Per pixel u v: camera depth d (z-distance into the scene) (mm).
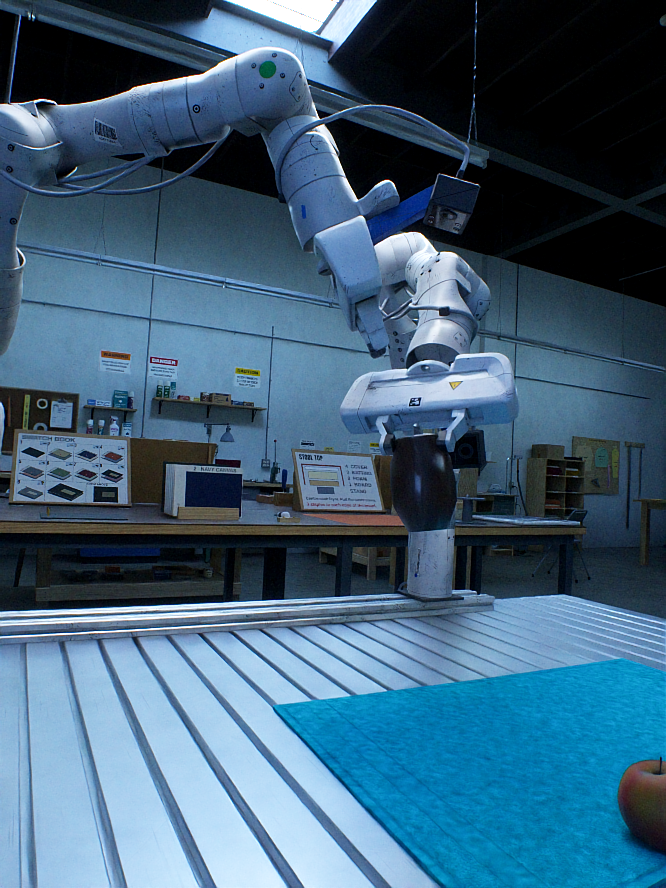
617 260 9900
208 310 7387
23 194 672
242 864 411
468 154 629
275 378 7770
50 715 638
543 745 620
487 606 1292
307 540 2176
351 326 707
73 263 6691
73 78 6232
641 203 7452
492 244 9388
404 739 623
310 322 8006
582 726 673
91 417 6756
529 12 5018
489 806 496
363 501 2927
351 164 7846
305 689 772
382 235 640
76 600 4451
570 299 10221
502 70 5444
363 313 600
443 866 413
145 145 662
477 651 981
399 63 5806
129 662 833
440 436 628
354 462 3023
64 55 5514
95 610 1001
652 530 11120
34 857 402
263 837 454
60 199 6633
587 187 6923
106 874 390
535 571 6756
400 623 1155
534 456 9629
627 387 10852
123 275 6937
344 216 615
